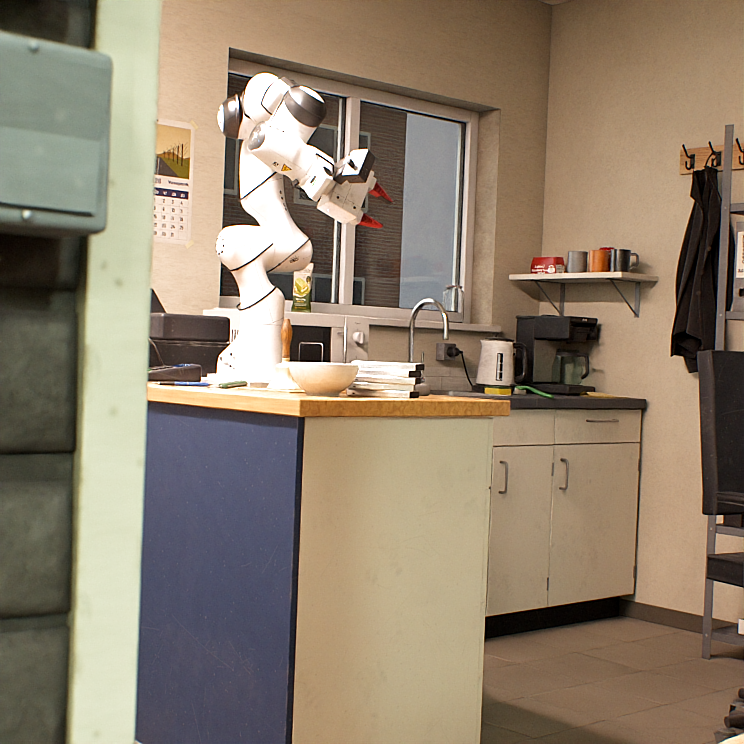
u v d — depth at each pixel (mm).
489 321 5465
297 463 2499
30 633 511
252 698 2589
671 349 4908
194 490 2760
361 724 2636
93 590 525
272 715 2538
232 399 2640
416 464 2711
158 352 3220
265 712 2555
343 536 2584
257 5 4585
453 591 2800
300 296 4790
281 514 2528
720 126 4975
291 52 4694
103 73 462
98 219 475
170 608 2822
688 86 5089
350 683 2612
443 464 2764
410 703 2726
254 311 3203
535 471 4787
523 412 4730
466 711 2842
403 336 5118
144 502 2912
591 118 5453
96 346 521
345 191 2802
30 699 509
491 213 5468
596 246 5420
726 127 4538
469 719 2849
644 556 5205
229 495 2662
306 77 4901
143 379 537
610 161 5373
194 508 2759
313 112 2783
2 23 491
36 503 508
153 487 2884
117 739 535
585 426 4971
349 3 4867
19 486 505
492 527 4643
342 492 2578
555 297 5584
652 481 5183
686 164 5017
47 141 457
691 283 4891
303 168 2756
